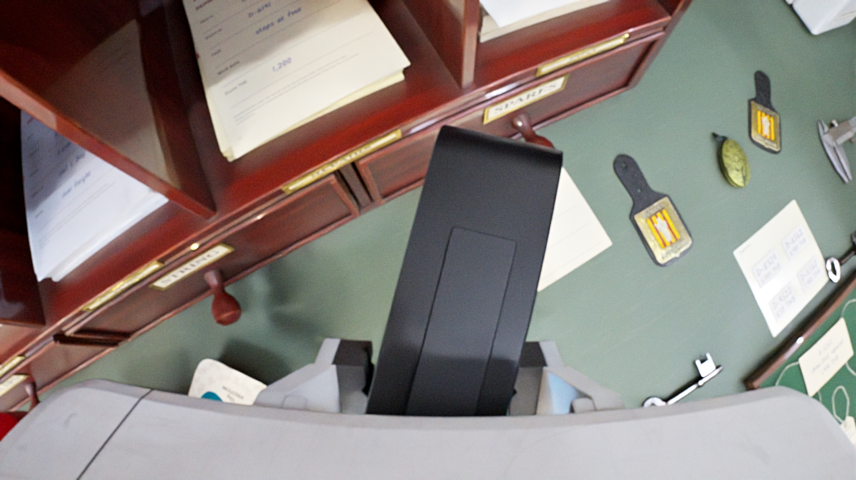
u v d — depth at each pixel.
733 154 0.341
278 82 0.239
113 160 0.148
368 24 0.245
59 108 0.110
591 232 0.340
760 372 0.301
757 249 0.333
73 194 0.219
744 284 0.328
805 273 0.326
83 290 0.230
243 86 0.239
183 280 0.281
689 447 0.078
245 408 0.093
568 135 0.357
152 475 0.069
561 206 0.344
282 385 0.114
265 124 0.233
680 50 0.374
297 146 0.244
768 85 0.366
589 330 0.325
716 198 0.344
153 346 0.329
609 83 0.329
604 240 0.338
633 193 0.345
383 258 0.340
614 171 0.350
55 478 0.060
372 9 0.247
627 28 0.257
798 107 0.362
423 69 0.252
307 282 0.337
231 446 0.080
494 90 0.256
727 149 0.343
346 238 0.344
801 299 0.322
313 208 0.288
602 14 0.259
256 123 0.234
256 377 0.323
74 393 0.085
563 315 0.328
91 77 0.138
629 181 0.347
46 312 0.227
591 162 0.352
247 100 0.237
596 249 0.337
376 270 0.338
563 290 0.332
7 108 0.237
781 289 0.324
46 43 0.107
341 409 0.132
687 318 0.324
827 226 0.336
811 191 0.343
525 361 0.129
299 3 0.251
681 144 0.354
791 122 0.358
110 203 0.217
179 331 0.331
